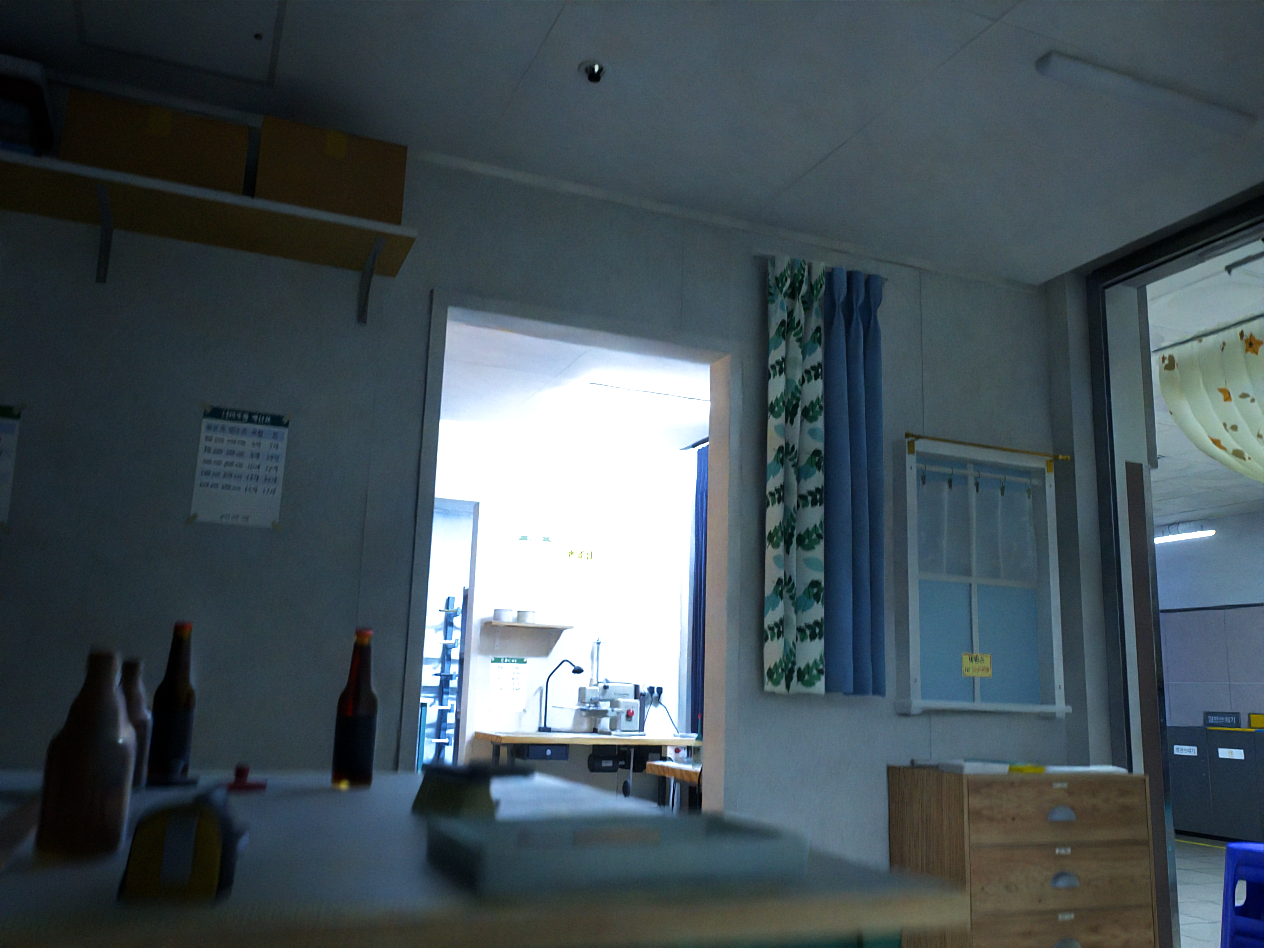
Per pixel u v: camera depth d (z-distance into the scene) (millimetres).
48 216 2662
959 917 895
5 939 638
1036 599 3658
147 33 2547
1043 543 3655
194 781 1536
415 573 2856
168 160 2541
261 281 2843
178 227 2702
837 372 3350
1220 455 3727
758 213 3395
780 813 3160
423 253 3031
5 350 2581
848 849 3226
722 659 3183
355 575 2807
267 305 2839
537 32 2498
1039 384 3842
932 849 3085
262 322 2826
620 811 1405
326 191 2663
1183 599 9486
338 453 2844
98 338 2665
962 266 3754
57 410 2602
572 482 6419
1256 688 8747
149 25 2516
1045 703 3570
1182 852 7679
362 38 2544
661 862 878
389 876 875
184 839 752
